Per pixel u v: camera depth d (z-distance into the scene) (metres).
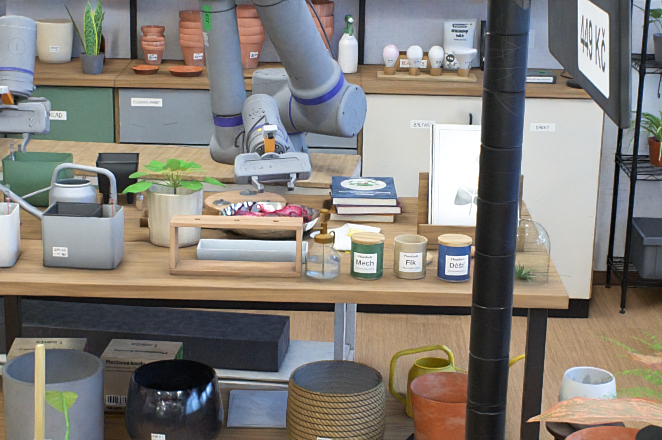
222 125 3.816
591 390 3.718
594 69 0.356
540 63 5.360
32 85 3.417
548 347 4.898
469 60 5.035
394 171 5.011
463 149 3.423
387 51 5.030
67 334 4.265
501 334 0.645
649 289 5.558
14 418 3.400
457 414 3.389
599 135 4.966
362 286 3.099
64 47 5.203
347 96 3.932
